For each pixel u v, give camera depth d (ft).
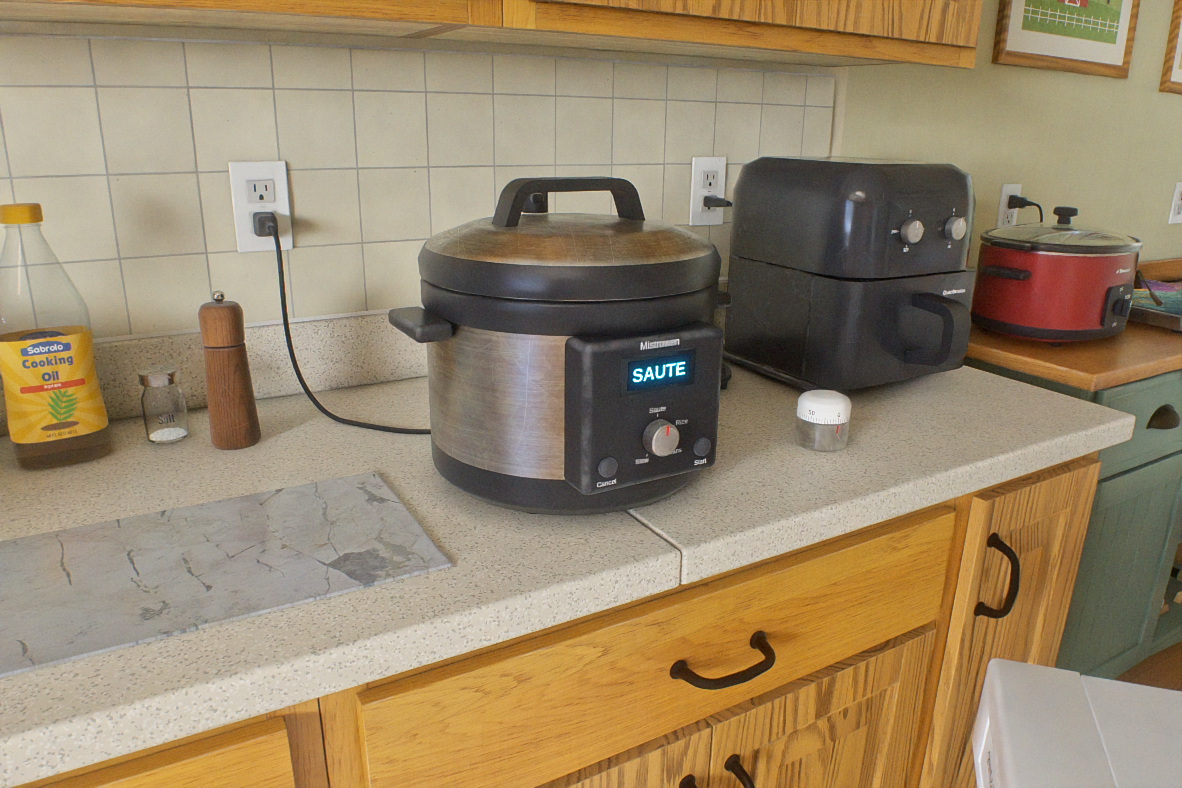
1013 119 5.880
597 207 4.320
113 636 1.954
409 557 2.356
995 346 5.026
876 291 3.579
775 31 3.406
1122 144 6.686
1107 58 6.208
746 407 3.697
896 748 3.488
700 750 2.816
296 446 3.165
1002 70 5.678
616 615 2.500
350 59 3.508
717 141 4.588
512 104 3.931
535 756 2.433
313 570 2.275
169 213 3.319
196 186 3.342
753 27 3.346
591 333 2.372
